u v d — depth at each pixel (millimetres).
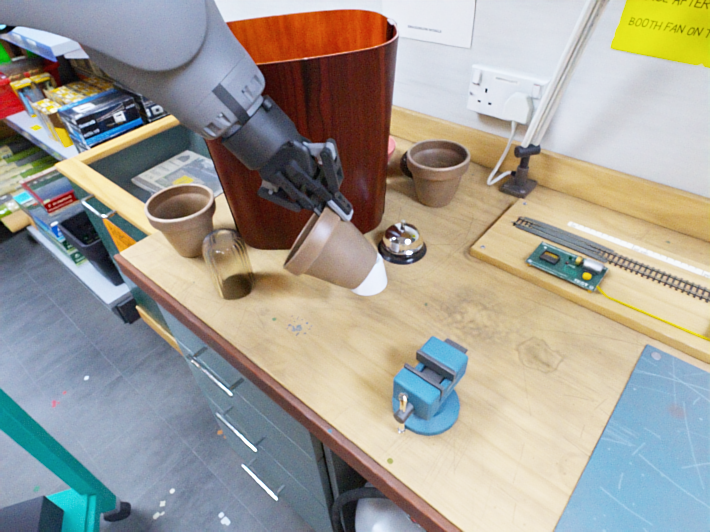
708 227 746
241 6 1213
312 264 578
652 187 768
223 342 660
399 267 755
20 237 2316
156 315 1624
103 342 1783
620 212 830
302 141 517
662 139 735
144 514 1311
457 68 902
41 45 1288
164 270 782
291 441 800
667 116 713
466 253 772
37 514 1020
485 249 750
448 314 676
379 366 617
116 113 1489
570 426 541
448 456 523
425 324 665
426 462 519
